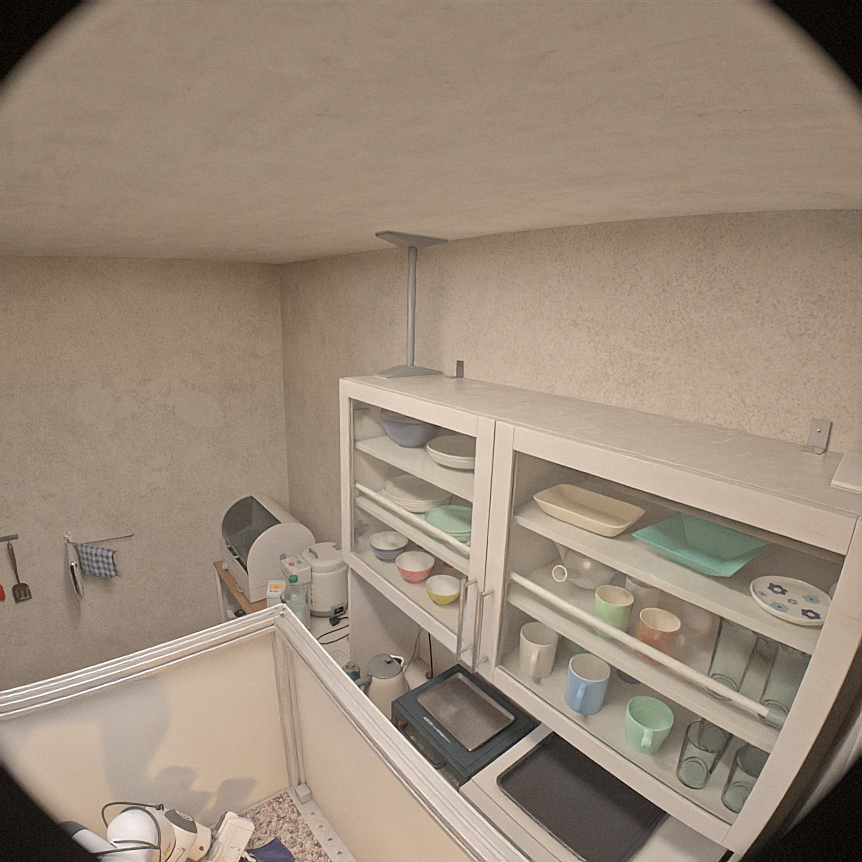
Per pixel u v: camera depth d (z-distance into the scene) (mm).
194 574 2390
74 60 310
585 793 906
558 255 1106
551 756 1001
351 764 1022
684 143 495
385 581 1282
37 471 1853
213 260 2146
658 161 567
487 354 1326
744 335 820
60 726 890
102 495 2041
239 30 302
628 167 605
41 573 1923
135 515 2151
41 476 1866
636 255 959
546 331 1162
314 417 2254
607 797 894
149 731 1027
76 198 796
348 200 885
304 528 2170
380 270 1675
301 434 2399
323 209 974
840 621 485
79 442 1941
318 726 1146
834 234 681
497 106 439
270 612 1168
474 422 926
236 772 1207
